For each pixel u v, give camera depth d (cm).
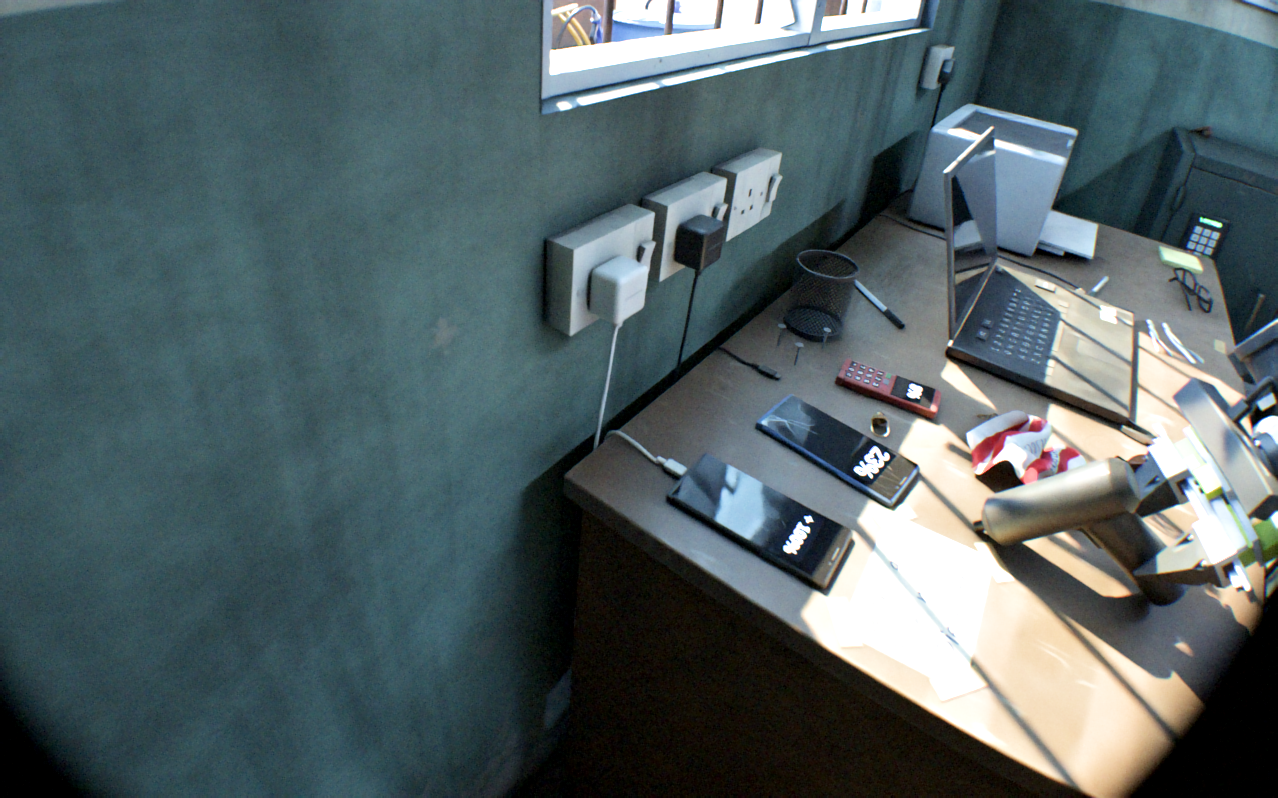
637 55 63.5
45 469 29.3
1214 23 158.0
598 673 75.8
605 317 56.4
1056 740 40.1
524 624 77.9
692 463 64.4
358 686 55.8
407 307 45.4
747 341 84.5
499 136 46.8
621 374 74.8
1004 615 49.8
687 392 74.3
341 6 34.1
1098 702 42.3
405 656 60.1
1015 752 39.6
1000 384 78.8
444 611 62.8
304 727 51.6
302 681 49.7
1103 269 111.7
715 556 54.7
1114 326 89.4
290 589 45.5
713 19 289.9
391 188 40.9
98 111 26.6
